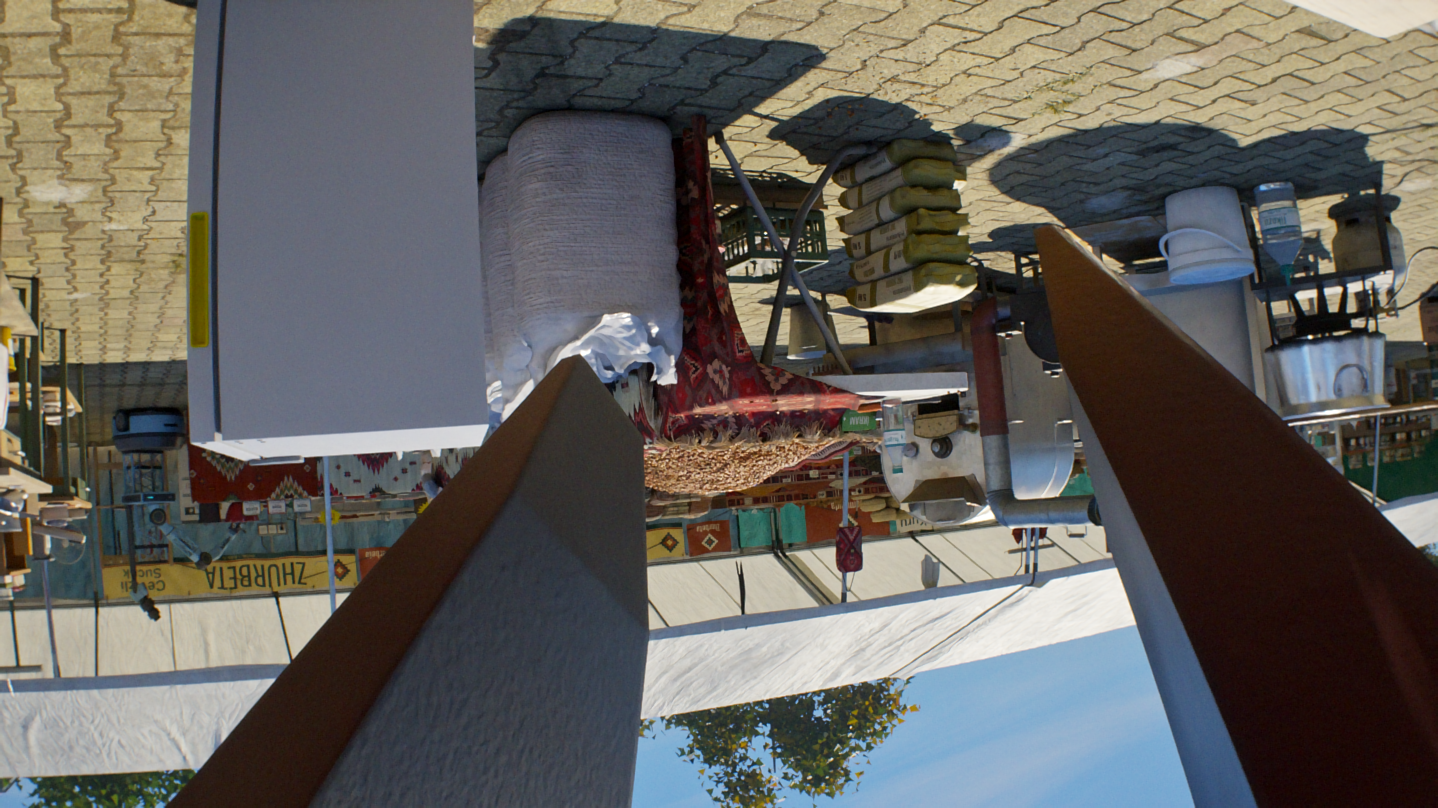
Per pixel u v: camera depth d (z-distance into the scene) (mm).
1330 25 2510
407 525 12527
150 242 3656
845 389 3116
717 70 2735
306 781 51
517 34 2399
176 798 53
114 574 10918
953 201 3454
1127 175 3962
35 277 3888
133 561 8183
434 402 1689
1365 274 4192
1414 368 17057
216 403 1629
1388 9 532
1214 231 4130
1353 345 4228
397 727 56
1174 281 4370
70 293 4228
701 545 13960
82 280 4033
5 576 4919
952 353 6065
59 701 6853
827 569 14276
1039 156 3669
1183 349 54
